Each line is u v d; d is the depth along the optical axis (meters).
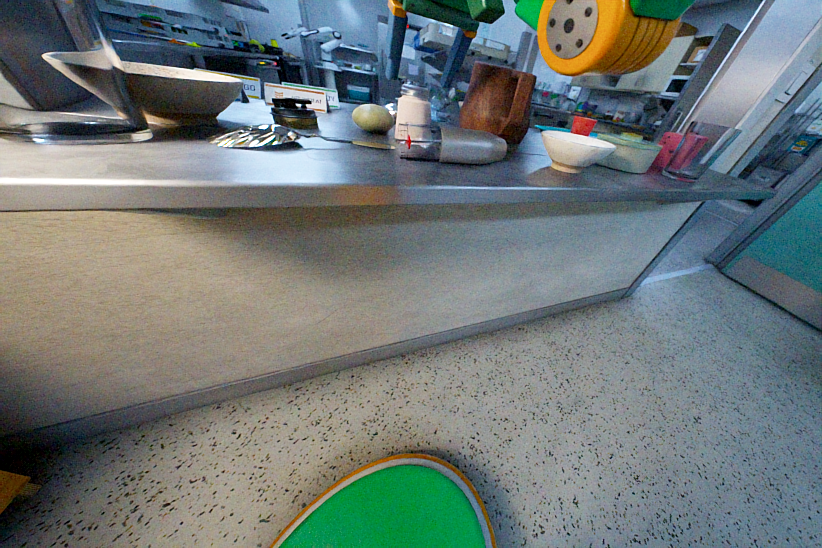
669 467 0.695
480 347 0.914
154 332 0.465
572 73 0.178
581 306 1.173
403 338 0.794
